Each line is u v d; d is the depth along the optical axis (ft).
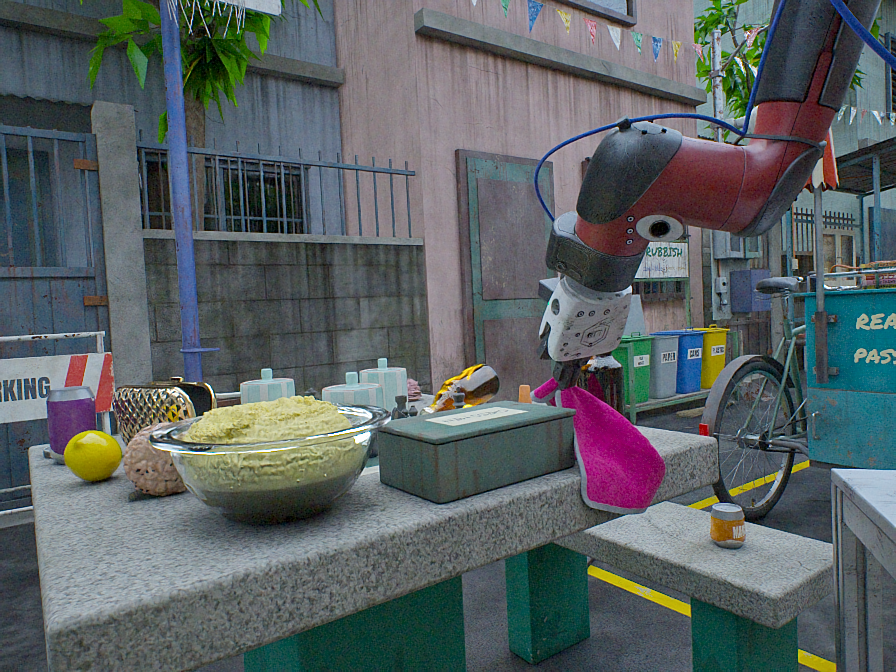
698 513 4.650
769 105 1.933
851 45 1.795
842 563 2.392
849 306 7.107
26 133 9.925
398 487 2.348
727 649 3.703
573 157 16.974
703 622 3.825
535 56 15.649
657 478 2.558
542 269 15.993
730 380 7.919
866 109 28.060
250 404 2.318
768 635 3.837
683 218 2.022
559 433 2.501
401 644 3.015
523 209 15.600
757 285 8.651
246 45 14.472
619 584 6.606
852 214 27.908
